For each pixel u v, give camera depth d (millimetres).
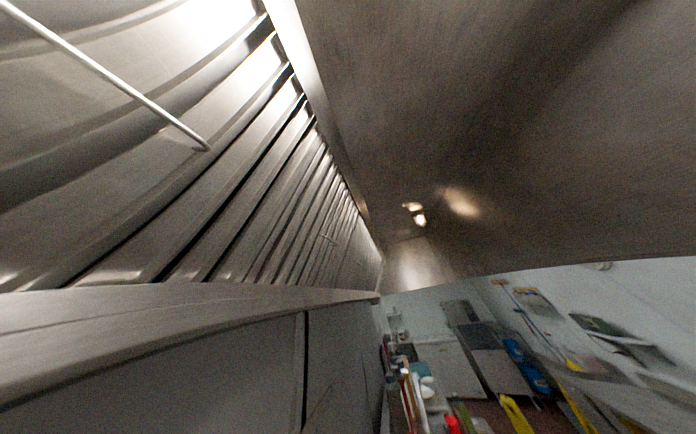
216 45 195
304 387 511
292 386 466
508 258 823
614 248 505
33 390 185
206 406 300
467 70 544
